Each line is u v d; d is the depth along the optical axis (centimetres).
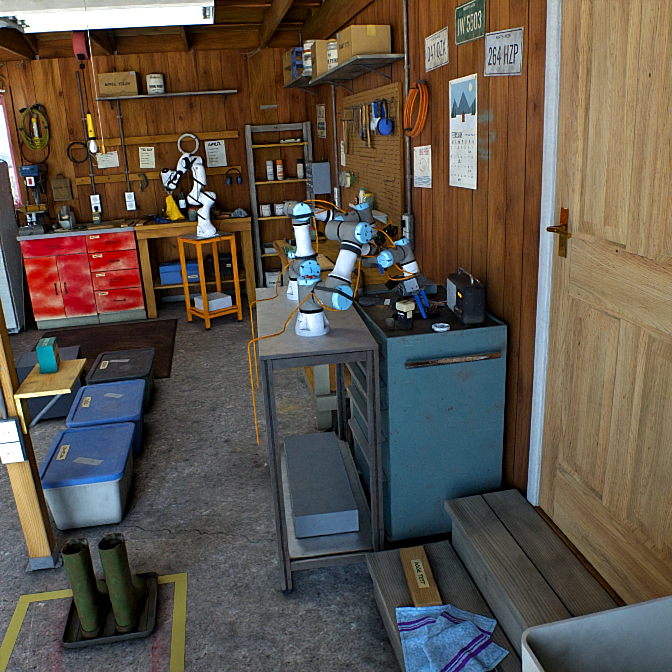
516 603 180.8
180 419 398.8
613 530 179.8
